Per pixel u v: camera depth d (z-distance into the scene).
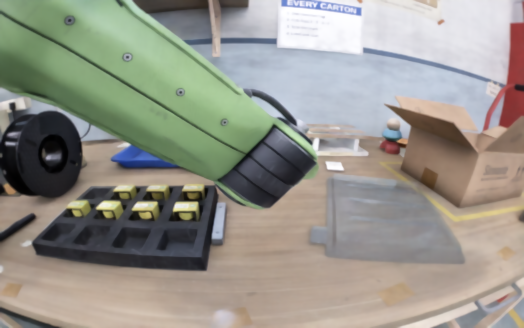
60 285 0.207
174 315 0.200
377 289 0.232
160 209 0.363
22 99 0.700
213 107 0.118
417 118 0.422
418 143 0.508
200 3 0.618
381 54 0.792
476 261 0.250
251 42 0.756
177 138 0.118
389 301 0.213
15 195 0.392
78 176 0.509
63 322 0.167
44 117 0.347
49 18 0.052
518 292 0.248
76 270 0.236
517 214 0.350
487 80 0.838
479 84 0.849
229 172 0.172
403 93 0.871
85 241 0.285
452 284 0.221
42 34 0.055
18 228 0.286
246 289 0.240
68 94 0.082
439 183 0.446
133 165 0.561
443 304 0.196
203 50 0.757
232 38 0.744
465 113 0.593
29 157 0.317
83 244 0.278
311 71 0.819
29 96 0.078
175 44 0.100
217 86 0.121
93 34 0.069
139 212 0.328
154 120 0.106
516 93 0.790
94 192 0.408
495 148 0.320
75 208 0.318
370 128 0.940
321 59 0.798
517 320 0.643
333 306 0.215
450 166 0.412
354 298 0.223
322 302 0.221
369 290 0.232
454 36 0.740
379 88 0.859
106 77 0.083
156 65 0.092
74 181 0.456
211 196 0.393
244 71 0.806
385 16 0.713
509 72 0.797
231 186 0.172
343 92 0.863
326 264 0.277
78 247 0.248
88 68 0.076
